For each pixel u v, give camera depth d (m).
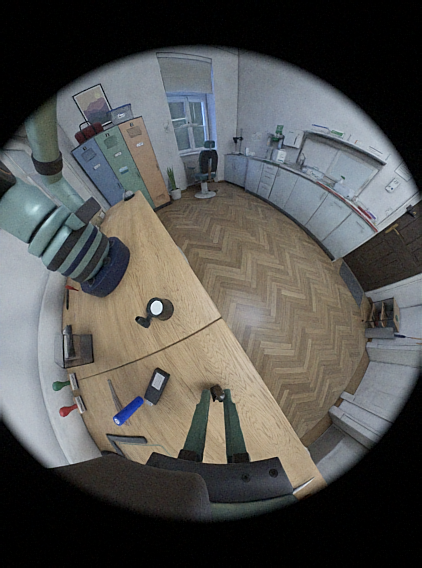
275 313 0.913
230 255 1.232
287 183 0.956
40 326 0.108
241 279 1.103
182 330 0.156
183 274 0.191
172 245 0.223
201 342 0.145
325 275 0.927
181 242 1.413
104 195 1.020
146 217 0.298
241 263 1.174
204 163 1.127
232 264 1.183
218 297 1.067
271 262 1.128
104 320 0.178
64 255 0.086
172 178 1.548
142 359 0.143
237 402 0.098
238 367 0.123
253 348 0.828
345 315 0.648
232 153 1.395
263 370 0.719
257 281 1.069
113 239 0.208
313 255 1.072
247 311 0.972
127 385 0.122
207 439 0.069
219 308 1.024
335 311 0.723
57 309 0.194
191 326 0.156
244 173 1.568
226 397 0.082
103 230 0.349
